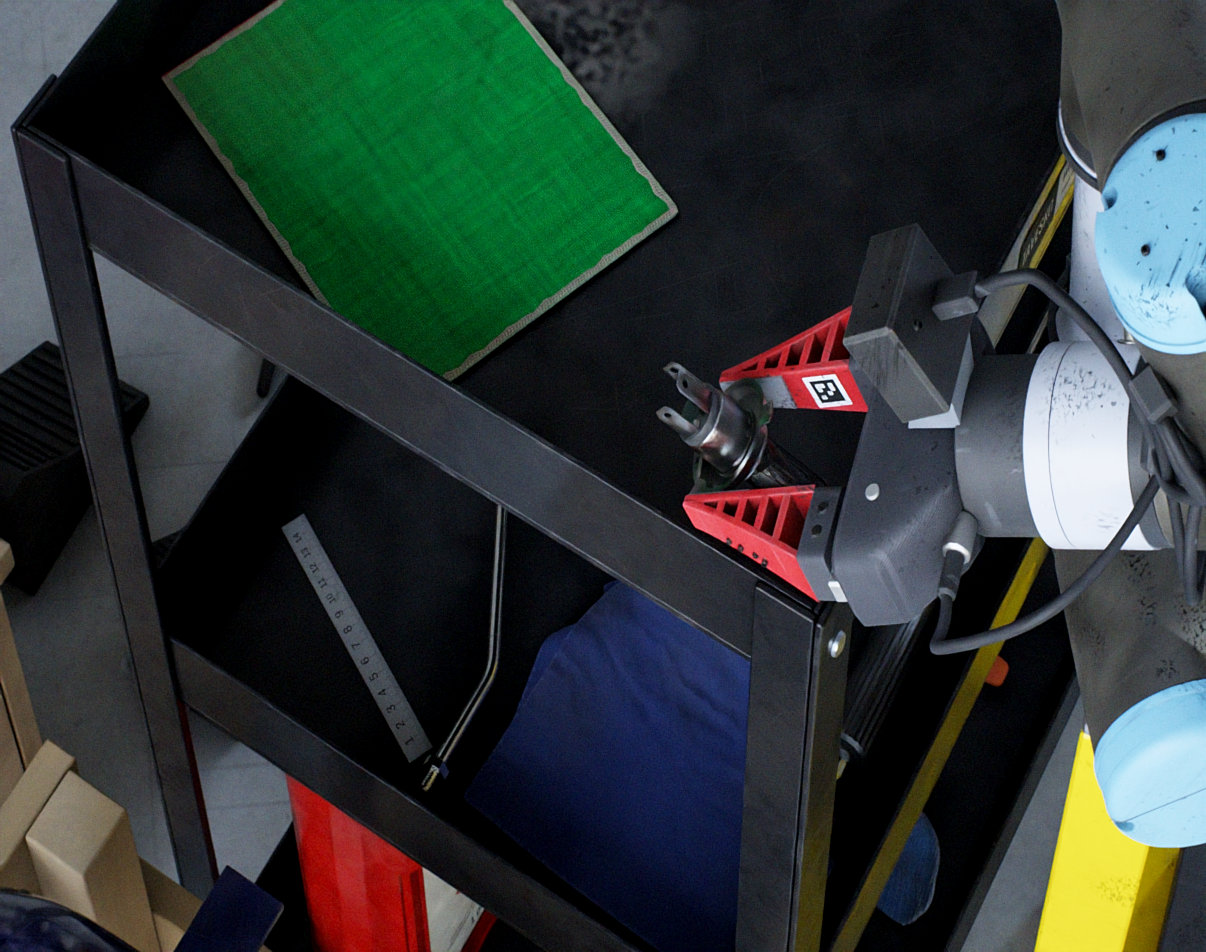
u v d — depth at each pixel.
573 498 1.136
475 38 1.296
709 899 1.437
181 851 1.632
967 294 0.979
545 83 1.282
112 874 1.376
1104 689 1.063
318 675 1.508
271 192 1.252
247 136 1.269
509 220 1.242
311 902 1.746
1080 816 1.182
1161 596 1.059
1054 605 0.968
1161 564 1.066
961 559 1.012
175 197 1.255
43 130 1.224
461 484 1.569
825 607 1.084
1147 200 0.879
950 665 1.507
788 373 1.090
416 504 1.562
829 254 1.235
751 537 1.056
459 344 1.209
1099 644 1.070
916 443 1.024
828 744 1.167
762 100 1.280
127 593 1.446
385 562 1.543
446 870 1.439
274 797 2.012
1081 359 0.994
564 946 1.412
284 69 1.289
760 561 1.069
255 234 1.244
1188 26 0.921
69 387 1.334
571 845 1.454
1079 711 2.041
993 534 1.026
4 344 2.217
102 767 2.026
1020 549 1.544
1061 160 1.201
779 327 1.215
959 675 1.504
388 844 1.620
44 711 2.050
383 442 1.584
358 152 1.263
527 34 1.297
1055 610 0.968
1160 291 0.863
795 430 1.188
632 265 1.233
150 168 1.263
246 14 1.309
